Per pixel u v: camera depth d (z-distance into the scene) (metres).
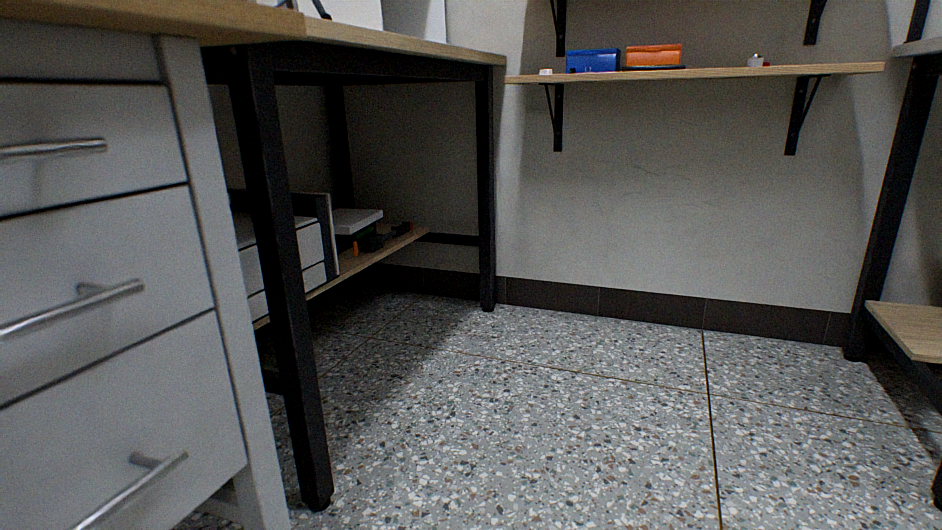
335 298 1.740
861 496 0.847
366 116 1.616
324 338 1.451
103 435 0.424
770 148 1.246
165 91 0.446
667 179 1.354
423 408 1.114
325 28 0.680
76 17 0.350
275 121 0.652
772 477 0.893
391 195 1.677
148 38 0.437
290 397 0.768
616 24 1.280
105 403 0.423
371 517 0.828
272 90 0.642
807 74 0.996
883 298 1.263
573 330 1.464
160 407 0.472
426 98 1.524
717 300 1.409
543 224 1.520
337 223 1.344
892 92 1.128
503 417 1.077
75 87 0.379
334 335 1.468
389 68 0.912
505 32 1.382
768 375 1.211
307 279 1.031
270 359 1.341
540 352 1.344
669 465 0.927
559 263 1.541
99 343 0.414
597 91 1.347
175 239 0.469
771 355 1.301
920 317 1.108
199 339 0.505
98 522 0.384
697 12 1.210
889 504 0.830
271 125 0.646
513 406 1.114
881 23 1.097
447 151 1.555
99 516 0.385
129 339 0.437
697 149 1.305
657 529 0.793
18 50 0.353
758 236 1.319
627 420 1.057
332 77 1.526
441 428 1.046
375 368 1.284
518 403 1.124
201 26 0.405
